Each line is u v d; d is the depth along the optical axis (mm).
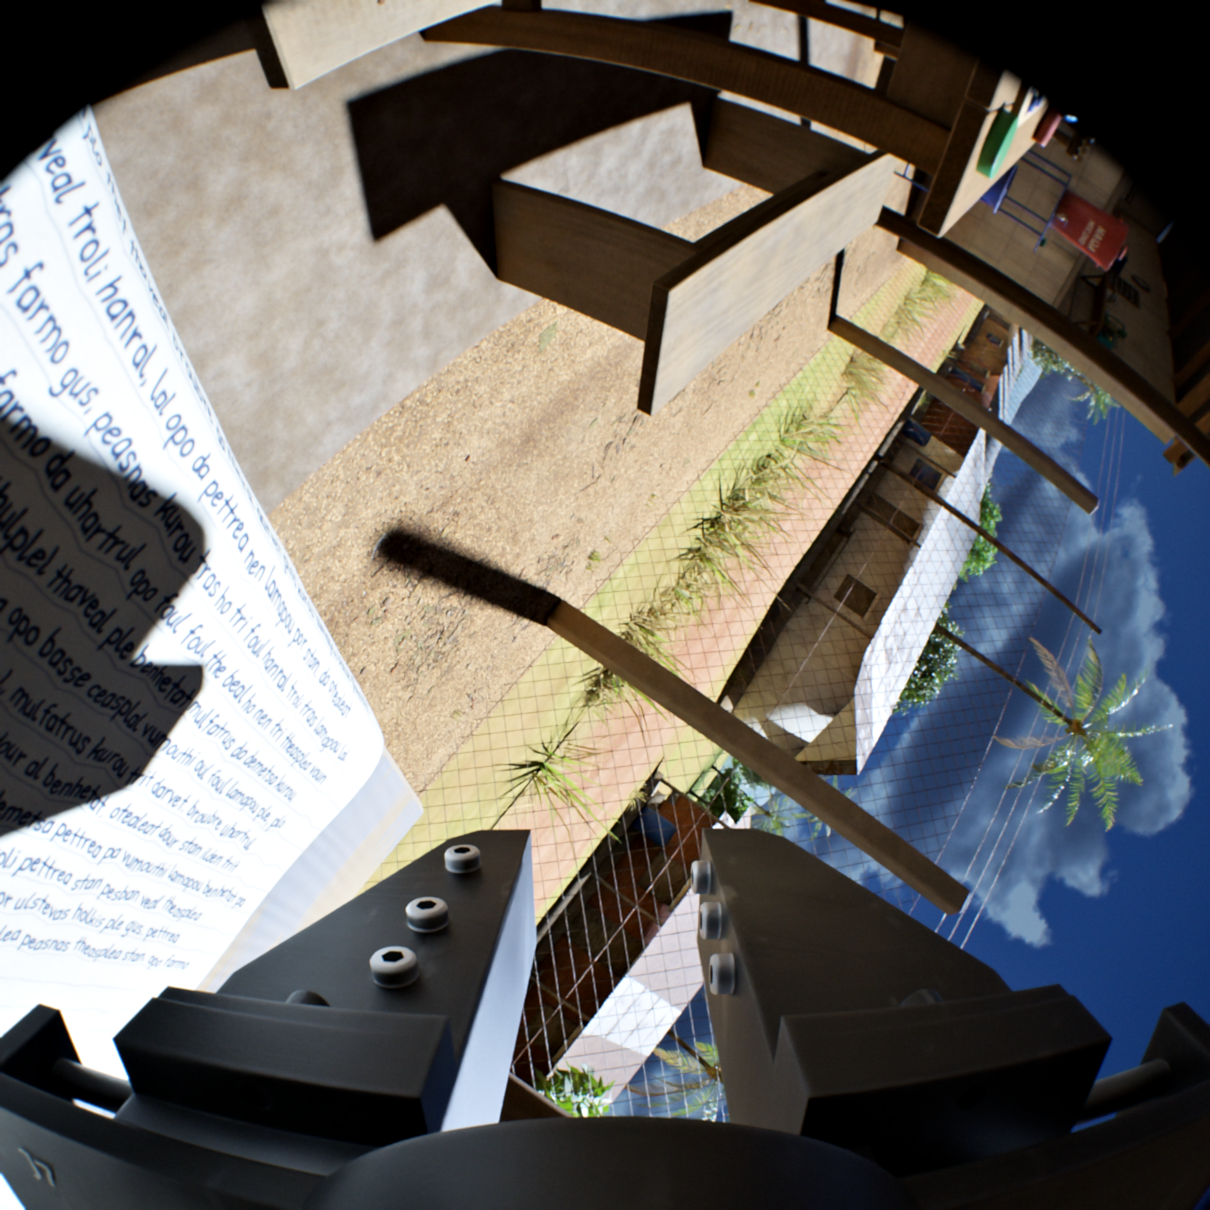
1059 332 1669
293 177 642
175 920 152
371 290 920
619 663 2608
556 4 651
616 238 910
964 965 80
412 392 1196
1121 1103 54
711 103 1155
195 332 710
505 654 2555
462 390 1321
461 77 686
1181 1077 51
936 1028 58
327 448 1102
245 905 182
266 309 783
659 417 2332
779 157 1207
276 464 1021
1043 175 2472
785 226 933
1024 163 2494
